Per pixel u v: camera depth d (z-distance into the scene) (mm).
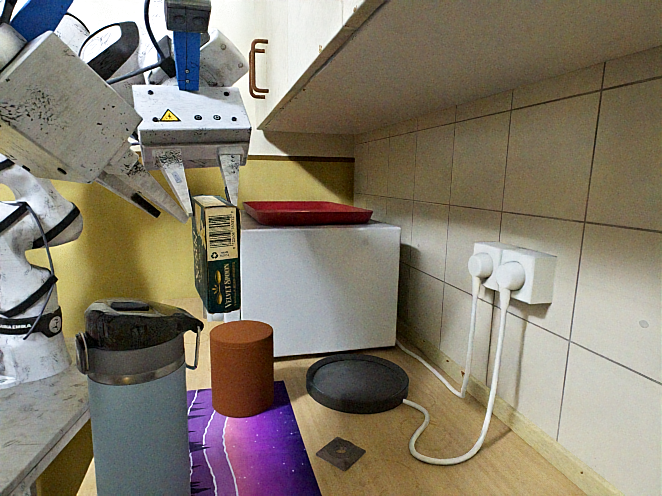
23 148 285
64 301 1192
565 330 523
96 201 1167
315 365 771
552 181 537
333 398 654
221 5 1159
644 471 430
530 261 531
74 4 1074
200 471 517
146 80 511
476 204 696
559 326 533
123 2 1100
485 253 632
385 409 655
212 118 472
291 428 609
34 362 900
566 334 522
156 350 337
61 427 737
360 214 868
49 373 918
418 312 912
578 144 497
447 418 643
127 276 1222
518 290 554
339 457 537
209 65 505
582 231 495
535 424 579
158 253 1233
